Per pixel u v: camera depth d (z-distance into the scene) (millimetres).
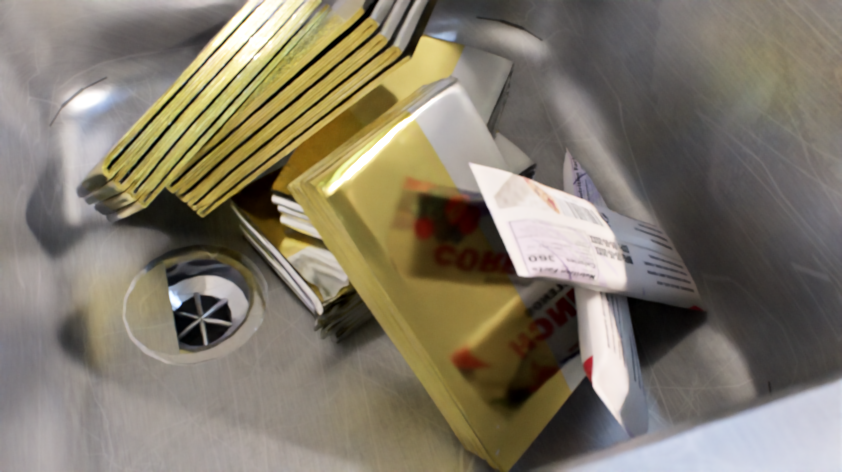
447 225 272
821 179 284
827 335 291
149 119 306
